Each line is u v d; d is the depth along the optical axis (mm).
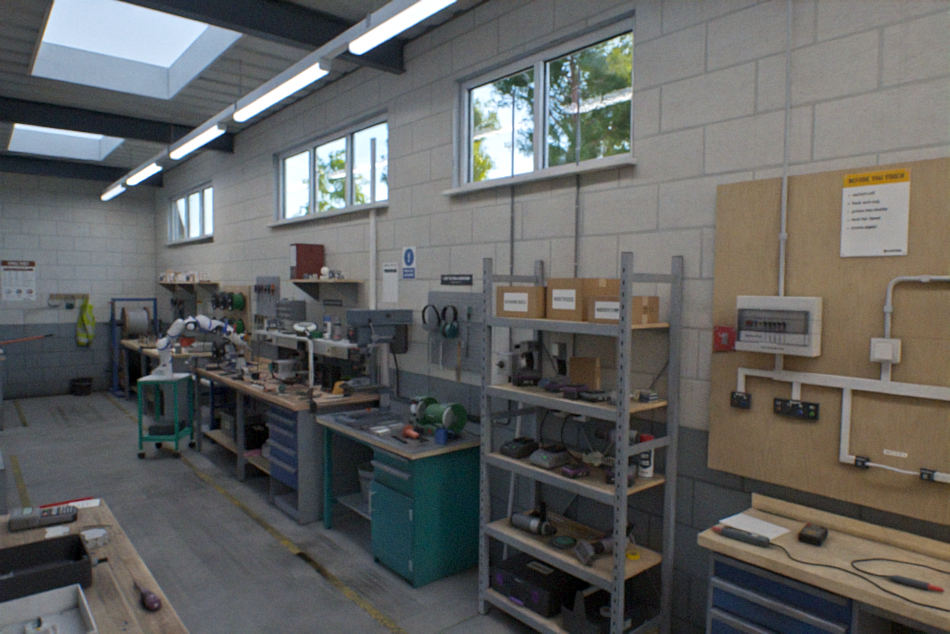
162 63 5643
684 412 2762
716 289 2587
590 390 2784
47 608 1564
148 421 7670
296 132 5811
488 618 3204
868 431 2158
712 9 2602
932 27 2007
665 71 2786
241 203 6983
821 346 2272
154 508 4701
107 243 9680
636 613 2836
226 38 4496
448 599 3396
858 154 2195
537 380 3180
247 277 6895
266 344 6518
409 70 4350
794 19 2346
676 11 2733
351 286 4950
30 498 4856
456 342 3905
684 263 2744
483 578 3222
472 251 3871
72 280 9393
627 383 2512
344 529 4360
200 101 5838
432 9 2826
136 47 5254
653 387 2886
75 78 5265
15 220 8882
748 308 2407
